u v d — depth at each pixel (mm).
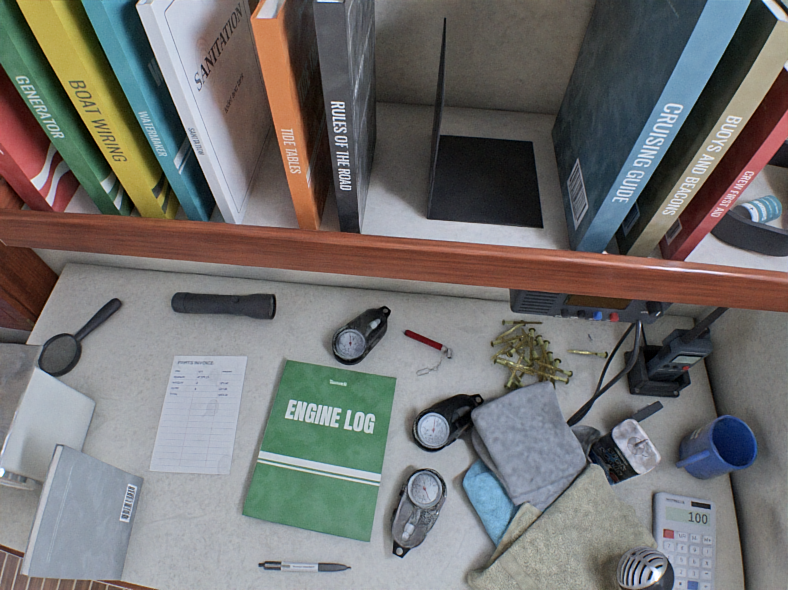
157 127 326
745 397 685
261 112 455
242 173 420
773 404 620
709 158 294
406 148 482
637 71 293
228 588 611
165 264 888
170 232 385
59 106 324
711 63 238
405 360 800
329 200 442
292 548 641
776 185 456
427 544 644
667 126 279
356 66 303
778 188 454
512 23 433
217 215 433
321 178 413
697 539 615
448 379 780
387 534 652
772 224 426
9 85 350
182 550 637
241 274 889
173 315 851
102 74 305
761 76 238
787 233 367
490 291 845
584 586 553
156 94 319
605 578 566
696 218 353
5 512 652
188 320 845
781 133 267
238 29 375
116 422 740
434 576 621
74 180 450
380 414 731
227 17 351
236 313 827
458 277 396
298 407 738
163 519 660
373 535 651
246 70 404
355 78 304
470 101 514
